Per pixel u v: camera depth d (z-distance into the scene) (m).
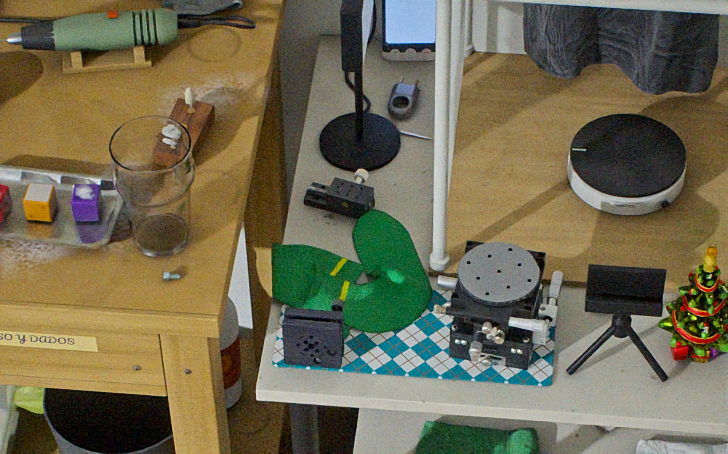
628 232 2.470
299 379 2.351
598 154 2.498
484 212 2.494
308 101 2.632
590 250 2.453
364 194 2.488
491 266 2.308
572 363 2.340
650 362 2.326
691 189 2.512
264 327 3.059
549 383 2.338
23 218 2.343
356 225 2.489
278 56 2.715
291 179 2.925
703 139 2.564
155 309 2.258
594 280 2.279
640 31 2.532
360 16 2.352
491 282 2.293
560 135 2.573
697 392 2.330
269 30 2.534
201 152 2.406
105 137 2.424
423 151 2.572
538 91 2.622
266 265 2.956
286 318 2.315
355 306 2.409
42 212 2.325
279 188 2.836
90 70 2.492
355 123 2.557
